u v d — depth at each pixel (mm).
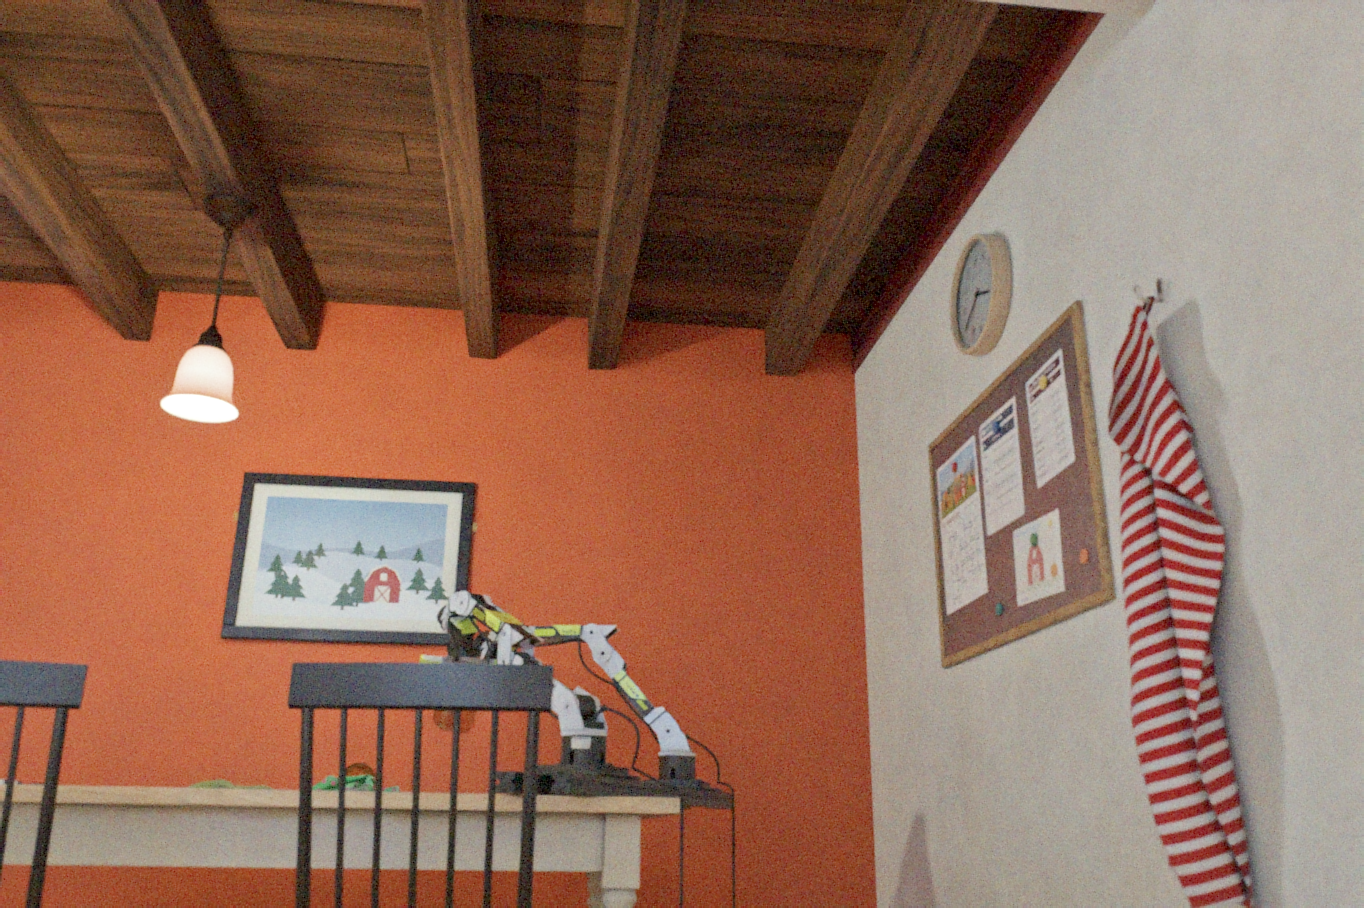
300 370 3818
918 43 2382
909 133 2628
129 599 3514
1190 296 1922
